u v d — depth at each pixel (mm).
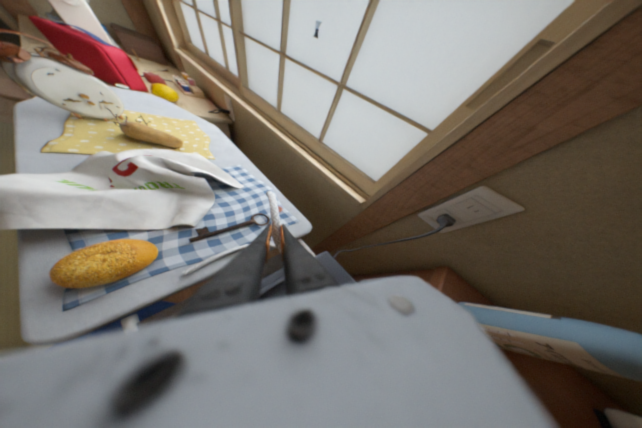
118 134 318
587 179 150
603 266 170
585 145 143
